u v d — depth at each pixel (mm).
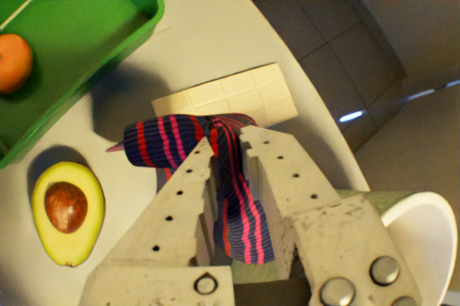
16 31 278
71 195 232
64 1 289
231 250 128
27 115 273
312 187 74
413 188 568
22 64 242
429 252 197
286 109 309
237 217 112
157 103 291
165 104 292
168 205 80
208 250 84
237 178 110
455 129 596
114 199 283
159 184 161
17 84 251
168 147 119
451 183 441
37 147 276
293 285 50
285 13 1147
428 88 1038
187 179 89
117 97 292
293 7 1157
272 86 309
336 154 321
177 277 52
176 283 51
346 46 1179
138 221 76
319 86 1133
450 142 573
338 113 1135
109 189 283
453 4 608
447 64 851
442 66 890
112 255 66
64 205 227
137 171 288
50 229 237
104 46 291
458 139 542
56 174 243
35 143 266
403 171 681
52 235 237
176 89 301
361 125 1149
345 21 1197
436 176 520
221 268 53
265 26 323
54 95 279
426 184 532
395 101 1199
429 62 963
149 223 75
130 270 55
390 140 953
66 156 279
